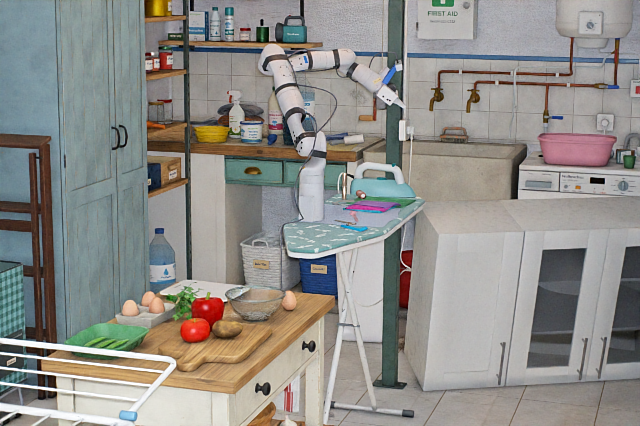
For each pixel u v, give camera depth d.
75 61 5.047
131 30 5.529
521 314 5.207
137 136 5.662
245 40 6.834
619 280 5.229
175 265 6.463
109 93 5.352
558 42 6.447
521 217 5.186
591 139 6.238
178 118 6.972
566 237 5.091
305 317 3.298
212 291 3.493
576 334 5.302
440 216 5.152
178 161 6.437
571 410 5.051
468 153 6.573
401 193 4.996
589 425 4.881
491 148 6.529
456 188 6.137
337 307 6.485
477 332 5.210
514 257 5.084
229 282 6.701
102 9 5.246
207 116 7.048
